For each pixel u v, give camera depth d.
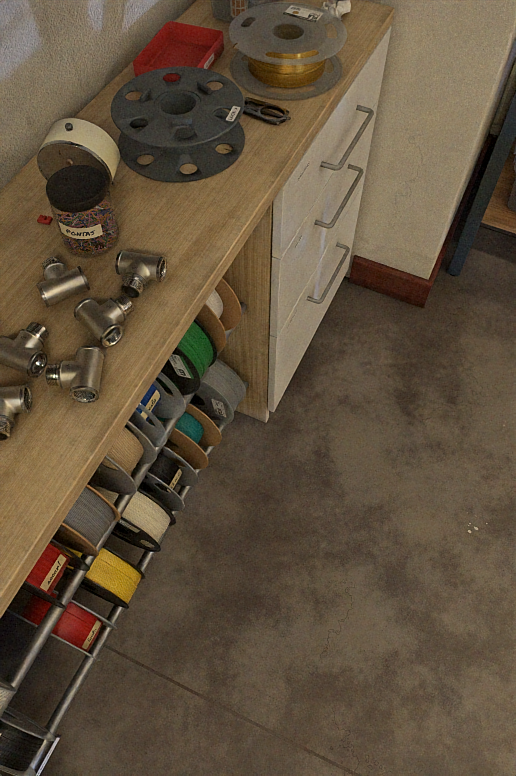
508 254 1.982
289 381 1.627
